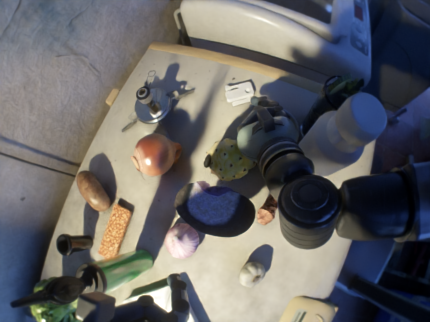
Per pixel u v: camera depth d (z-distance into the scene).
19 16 0.250
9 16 0.229
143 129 0.451
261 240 0.353
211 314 0.328
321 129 0.221
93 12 0.416
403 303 0.409
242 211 0.229
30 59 0.325
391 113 1.213
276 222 0.357
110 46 0.527
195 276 0.353
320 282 0.313
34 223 0.473
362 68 0.401
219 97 0.440
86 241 0.377
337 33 0.386
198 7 0.451
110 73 0.576
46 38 0.337
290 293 0.317
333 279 0.313
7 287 0.381
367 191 0.147
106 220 0.409
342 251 0.322
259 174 0.384
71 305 0.293
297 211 0.166
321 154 0.224
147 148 0.347
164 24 0.702
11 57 0.279
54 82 0.411
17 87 0.322
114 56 0.560
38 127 0.413
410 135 1.141
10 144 0.350
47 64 0.371
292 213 0.168
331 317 0.290
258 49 0.512
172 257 0.368
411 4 0.528
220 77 0.454
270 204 0.321
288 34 0.419
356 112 0.160
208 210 0.234
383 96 1.013
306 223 0.159
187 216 0.236
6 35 0.245
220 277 0.346
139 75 0.498
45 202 0.500
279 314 0.309
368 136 0.158
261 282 0.332
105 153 0.452
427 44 0.517
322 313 0.290
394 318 0.688
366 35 0.425
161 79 0.481
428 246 0.904
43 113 0.414
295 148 0.227
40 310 0.239
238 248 0.355
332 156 0.213
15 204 0.398
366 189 0.149
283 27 0.410
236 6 0.418
